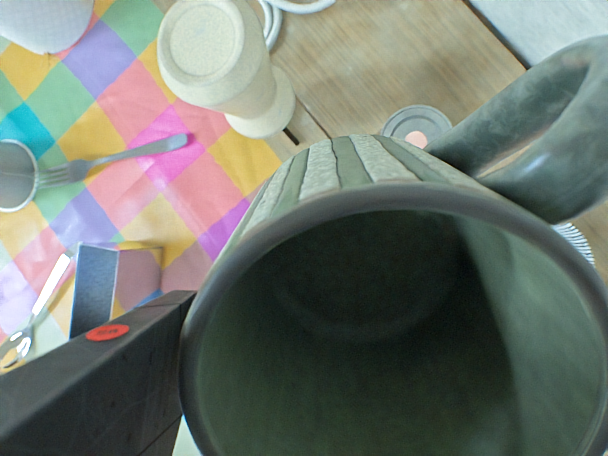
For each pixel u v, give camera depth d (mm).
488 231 93
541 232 56
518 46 365
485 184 68
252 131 341
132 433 63
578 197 58
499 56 360
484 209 55
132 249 379
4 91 474
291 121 403
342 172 70
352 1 387
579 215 61
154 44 433
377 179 59
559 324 74
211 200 422
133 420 63
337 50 391
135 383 64
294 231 59
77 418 50
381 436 104
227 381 86
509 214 55
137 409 64
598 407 65
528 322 88
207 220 421
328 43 393
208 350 74
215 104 247
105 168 450
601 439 66
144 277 404
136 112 439
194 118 425
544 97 77
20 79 473
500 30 371
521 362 89
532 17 323
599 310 59
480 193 56
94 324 404
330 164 81
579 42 66
